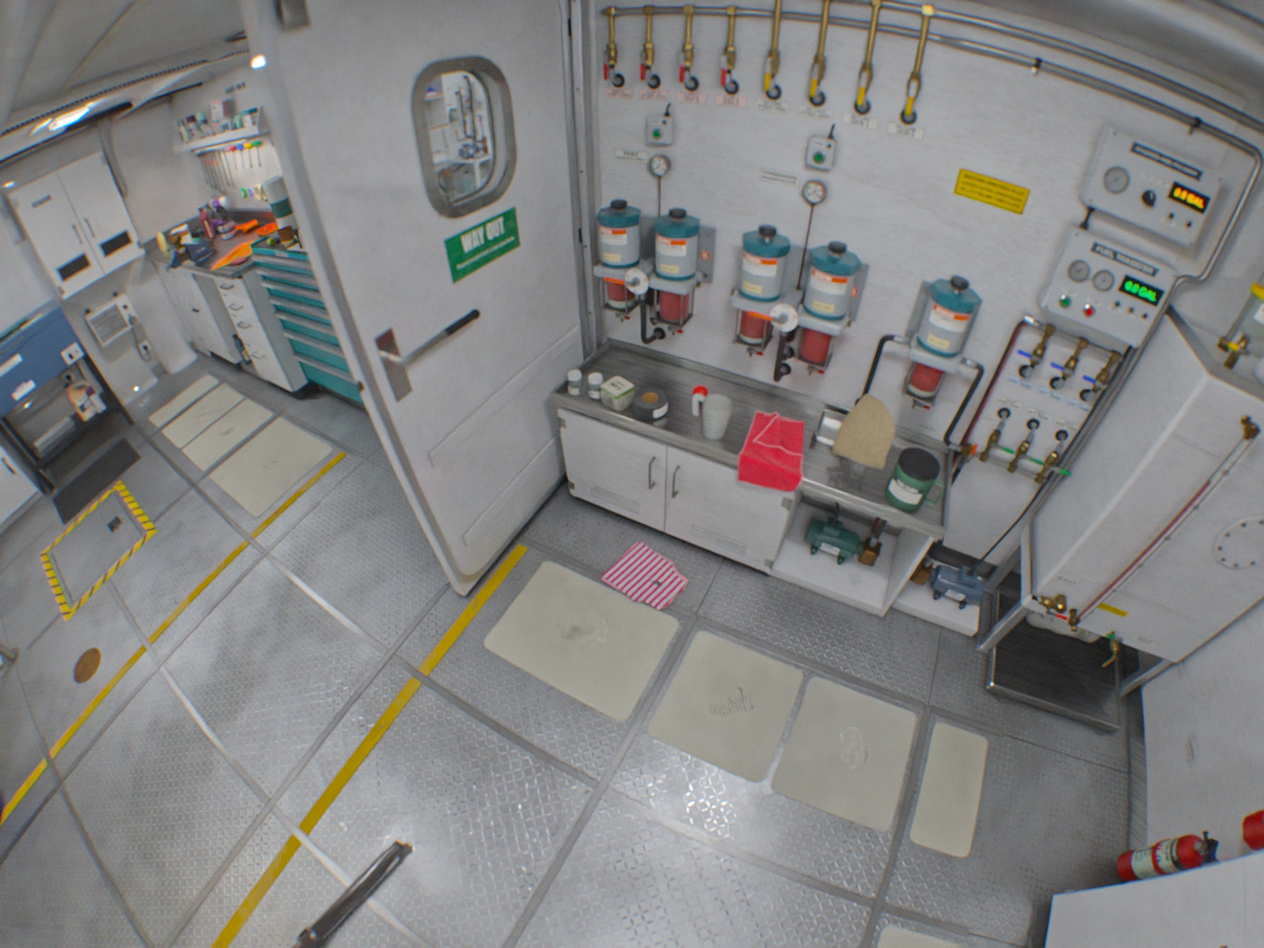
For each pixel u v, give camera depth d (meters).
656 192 1.558
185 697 1.435
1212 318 0.969
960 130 1.048
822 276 1.347
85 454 2.361
